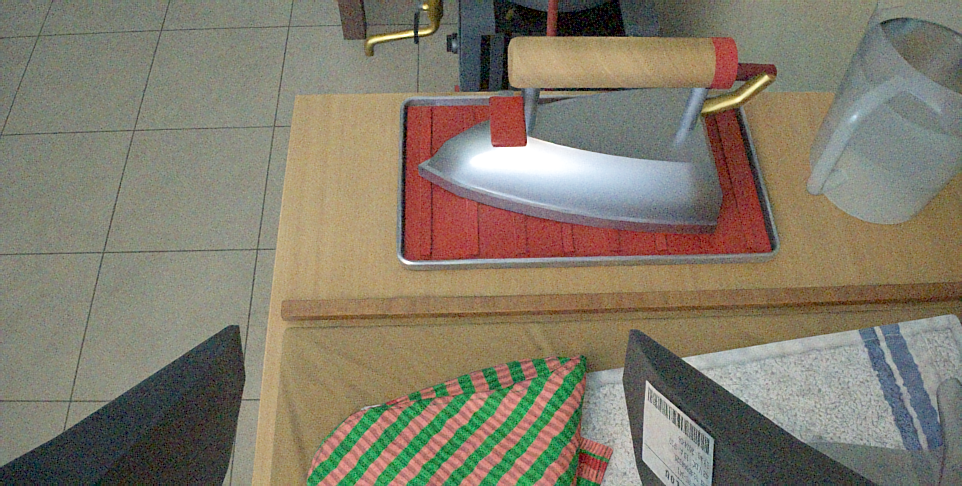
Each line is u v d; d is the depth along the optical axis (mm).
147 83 1680
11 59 1707
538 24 1295
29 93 1655
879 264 556
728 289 532
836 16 840
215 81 1688
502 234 549
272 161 1581
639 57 464
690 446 100
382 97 618
